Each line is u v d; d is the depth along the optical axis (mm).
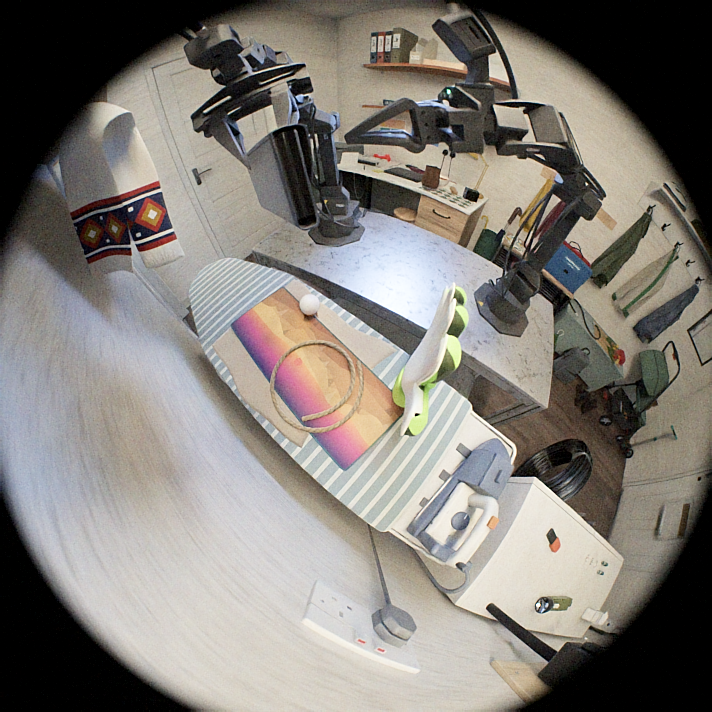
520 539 313
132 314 334
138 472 116
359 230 714
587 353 1185
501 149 112
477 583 279
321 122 273
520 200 1090
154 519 95
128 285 403
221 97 88
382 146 1439
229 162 1079
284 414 428
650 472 593
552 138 70
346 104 1154
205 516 154
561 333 1318
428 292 599
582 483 581
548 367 505
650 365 651
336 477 385
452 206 1120
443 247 702
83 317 138
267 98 115
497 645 124
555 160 99
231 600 84
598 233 744
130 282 437
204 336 512
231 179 1214
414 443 413
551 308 610
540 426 1246
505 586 262
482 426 436
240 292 575
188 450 228
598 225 705
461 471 356
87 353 125
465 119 71
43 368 51
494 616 203
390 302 578
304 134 106
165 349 430
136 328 318
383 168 1366
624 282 754
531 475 1017
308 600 137
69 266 119
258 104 118
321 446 407
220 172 1092
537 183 880
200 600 65
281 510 312
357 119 1275
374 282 609
